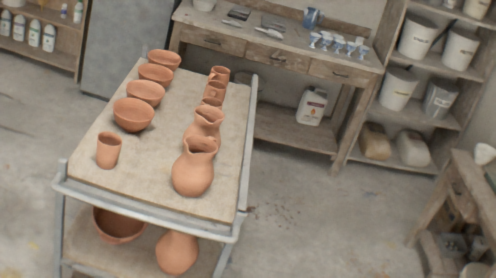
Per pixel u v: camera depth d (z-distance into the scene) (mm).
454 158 2260
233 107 1897
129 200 1233
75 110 3193
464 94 3270
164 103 1792
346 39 3317
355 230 2599
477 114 3054
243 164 1422
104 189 1240
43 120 2956
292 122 3416
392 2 3233
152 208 1227
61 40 3738
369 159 3294
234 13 3160
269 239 2404
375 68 2879
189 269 1436
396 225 2697
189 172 1264
